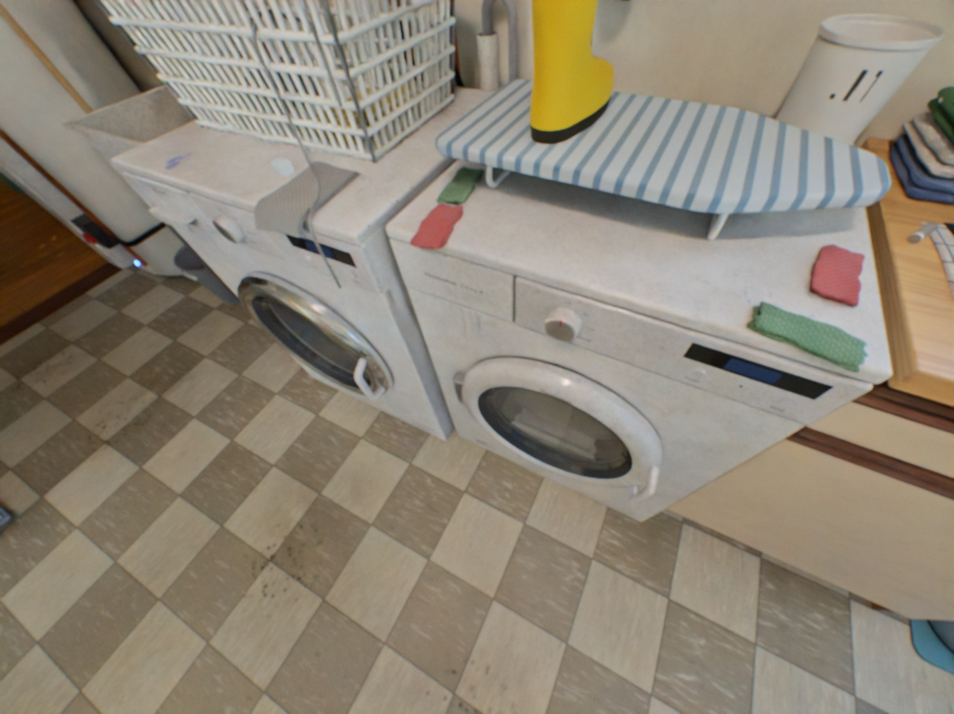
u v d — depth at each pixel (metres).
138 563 1.116
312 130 0.685
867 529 0.674
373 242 0.592
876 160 0.464
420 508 1.179
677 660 0.931
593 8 0.417
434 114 0.798
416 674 0.935
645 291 0.455
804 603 0.990
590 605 1.007
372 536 1.135
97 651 0.991
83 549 1.146
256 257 0.795
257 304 0.955
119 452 1.339
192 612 1.035
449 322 0.705
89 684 0.950
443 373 0.916
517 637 0.972
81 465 1.315
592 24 0.434
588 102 0.515
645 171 0.470
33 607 1.058
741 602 0.997
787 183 0.440
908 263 0.480
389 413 1.353
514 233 0.537
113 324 1.737
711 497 0.861
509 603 1.017
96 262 2.034
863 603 0.985
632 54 0.758
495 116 0.593
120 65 1.453
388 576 1.068
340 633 0.992
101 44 1.359
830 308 0.426
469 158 0.539
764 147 0.496
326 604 1.033
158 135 1.213
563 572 1.056
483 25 0.806
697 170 0.466
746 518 0.862
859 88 0.519
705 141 0.513
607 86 0.541
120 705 0.923
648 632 0.967
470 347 0.745
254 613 1.028
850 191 0.425
